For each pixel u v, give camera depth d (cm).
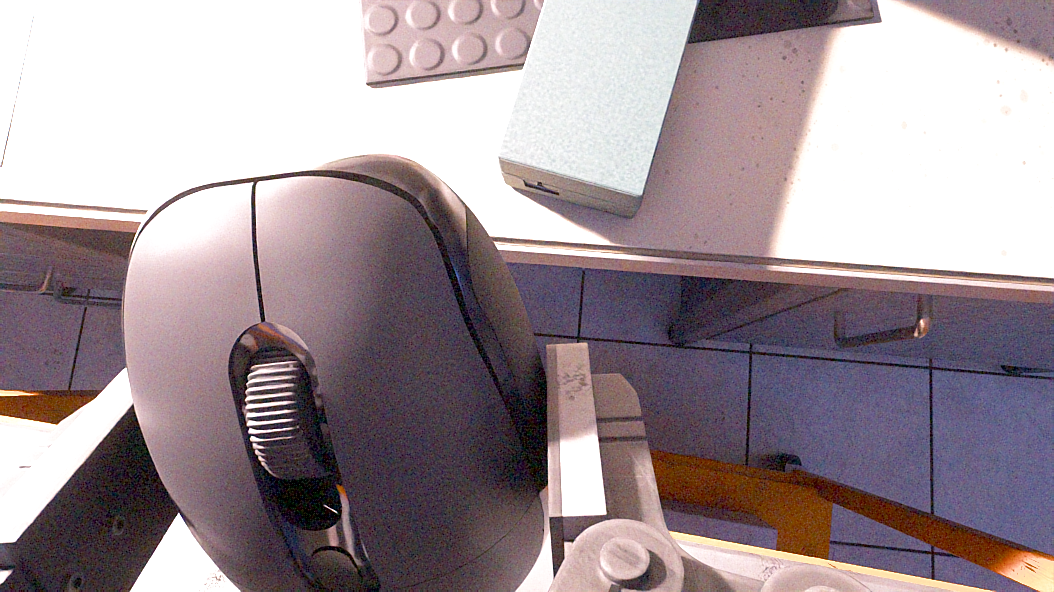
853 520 116.9
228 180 8.1
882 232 34.3
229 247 7.7
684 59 36.3
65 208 36.9
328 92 37.0
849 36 36.1
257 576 9.1
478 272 8.5
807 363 121.5
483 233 9.0
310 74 37.2
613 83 31.6
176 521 35.1
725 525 87.3
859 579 33.2
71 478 8.4
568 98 31.6
